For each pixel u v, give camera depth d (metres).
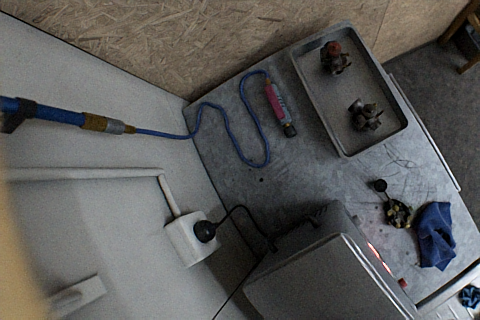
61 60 0.195
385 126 0.599
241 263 0.449
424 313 0.540
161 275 0.231
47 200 0.129
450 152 1.557
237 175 0.545
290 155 0.567
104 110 0.263
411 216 0.558
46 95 0.162
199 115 0.544
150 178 0.320
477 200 1.531
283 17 0.560
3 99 0.093
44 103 0.157
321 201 0.560
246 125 0.565
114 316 0.136
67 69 0.203
